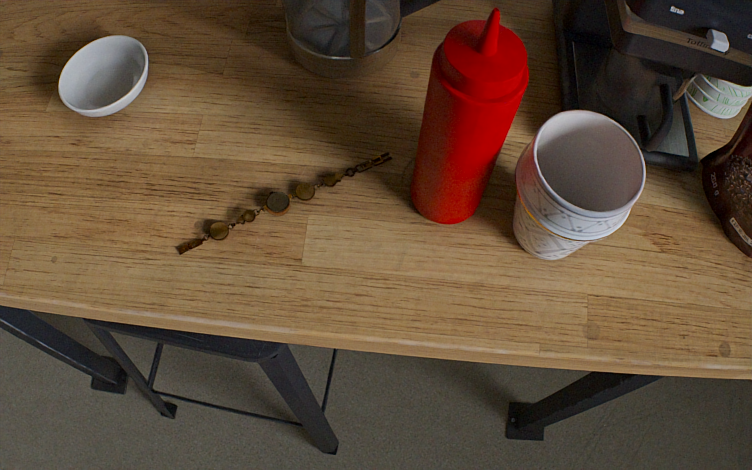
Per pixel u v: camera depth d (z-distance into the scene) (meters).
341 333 0.463
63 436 1.308
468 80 0.328
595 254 0.482
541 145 0.427
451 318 0.466
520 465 1.292
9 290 0.474
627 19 0.351
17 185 0.505
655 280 0.475
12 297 0.474
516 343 0.460
